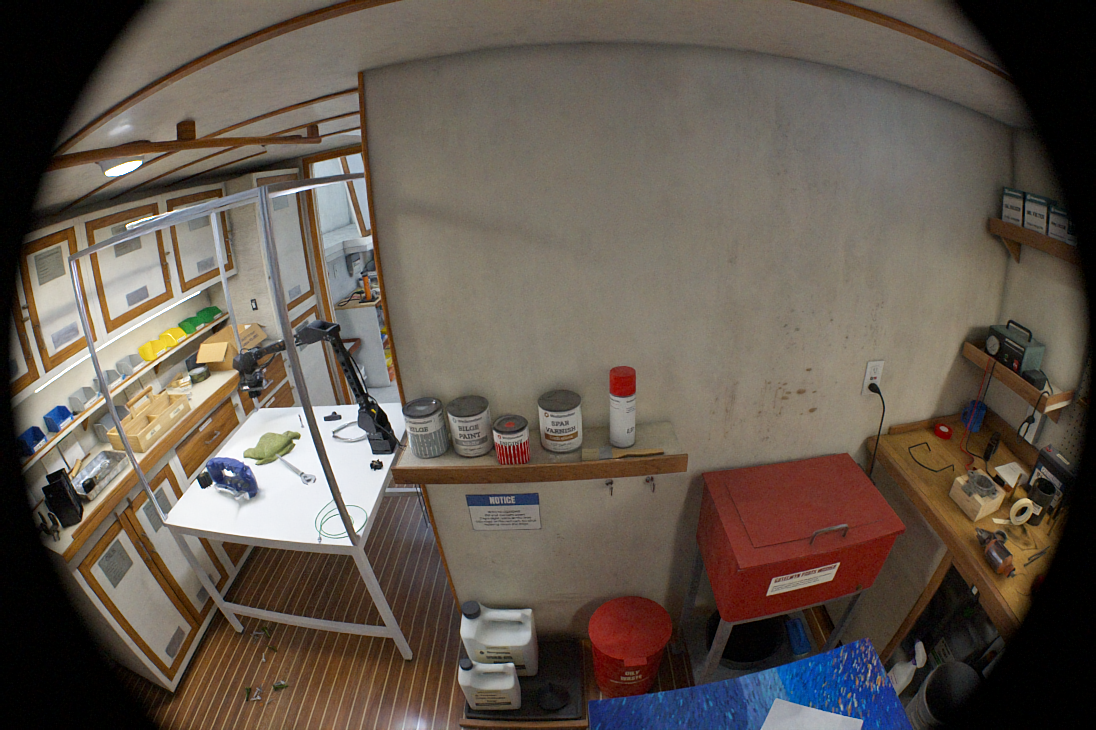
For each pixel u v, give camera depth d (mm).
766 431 1327
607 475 1125
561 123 1012
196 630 1466
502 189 1073
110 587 1038
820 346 1220
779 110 977
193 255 2043
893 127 962
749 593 1000
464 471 1123
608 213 1095
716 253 1127
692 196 1074
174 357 2194
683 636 1566
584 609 1637
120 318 1492
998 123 896
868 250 1107
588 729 1322
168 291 1844
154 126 775
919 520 1057
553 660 1599
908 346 1217
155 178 1553
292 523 1409
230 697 1277
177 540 1374
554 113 1002
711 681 1271
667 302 1178
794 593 1013
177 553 1503
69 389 1339
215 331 2597
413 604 1917
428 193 1075
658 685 1473
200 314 2414
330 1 480
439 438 1209
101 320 1365
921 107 925
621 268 1146
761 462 1372
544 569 1544
